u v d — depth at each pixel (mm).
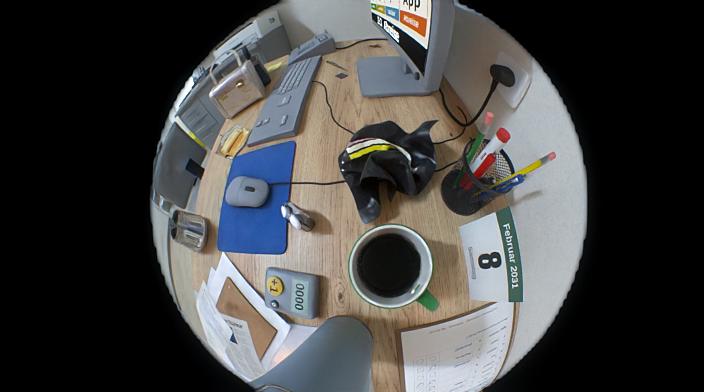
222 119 909
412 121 321
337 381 63
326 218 263
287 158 304
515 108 181
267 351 181
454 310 201
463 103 346
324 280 231
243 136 348
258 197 255
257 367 158
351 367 87
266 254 248
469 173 170
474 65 241
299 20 642
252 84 331
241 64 271
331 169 292
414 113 329
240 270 239
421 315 204
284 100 349
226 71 546
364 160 272
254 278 234
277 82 412
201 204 295
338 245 248
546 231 153
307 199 276
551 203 142
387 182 257
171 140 382
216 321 188
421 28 121
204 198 300
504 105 207
